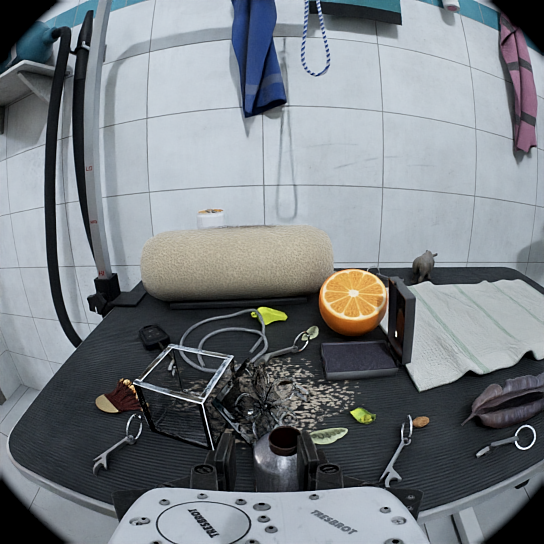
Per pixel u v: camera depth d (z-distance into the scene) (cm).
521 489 52.8
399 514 7.1
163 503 7.8
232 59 64.5
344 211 77.5
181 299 52.8
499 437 22.1
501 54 57.6
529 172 70.6
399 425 27.3
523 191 72.9
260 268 50.2
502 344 37.3
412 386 32.9
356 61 64.0
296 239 51.5
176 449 25.1
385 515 7.1
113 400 30.2
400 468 22.1
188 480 11.7
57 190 75.3
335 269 71.5
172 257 49.1
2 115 63.6
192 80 66.3
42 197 75.9
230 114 69.7
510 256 80.4
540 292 53.8
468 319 45.4
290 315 51.3
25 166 72.1
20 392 99.4
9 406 88.5
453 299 50.9
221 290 51.4
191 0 57.2
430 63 62.4
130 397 31.0
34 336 93.8
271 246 50.7
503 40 52.6
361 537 6.0
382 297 41.6
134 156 72.9
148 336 42.3
